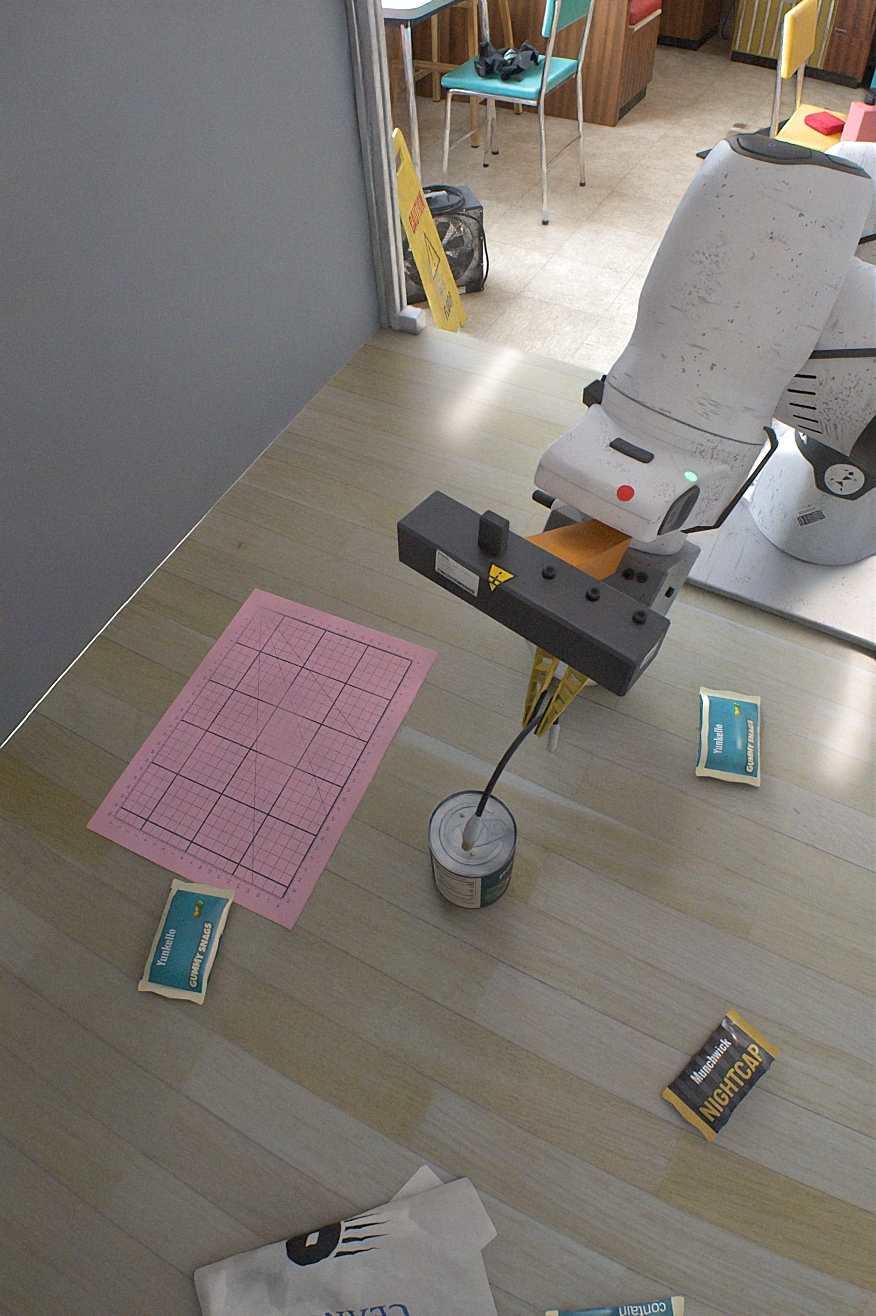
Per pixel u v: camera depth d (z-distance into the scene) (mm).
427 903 613
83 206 562
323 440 932
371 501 870
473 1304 444
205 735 706
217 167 669
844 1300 438
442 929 601
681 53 3828
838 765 660
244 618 781
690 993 564
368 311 1016
